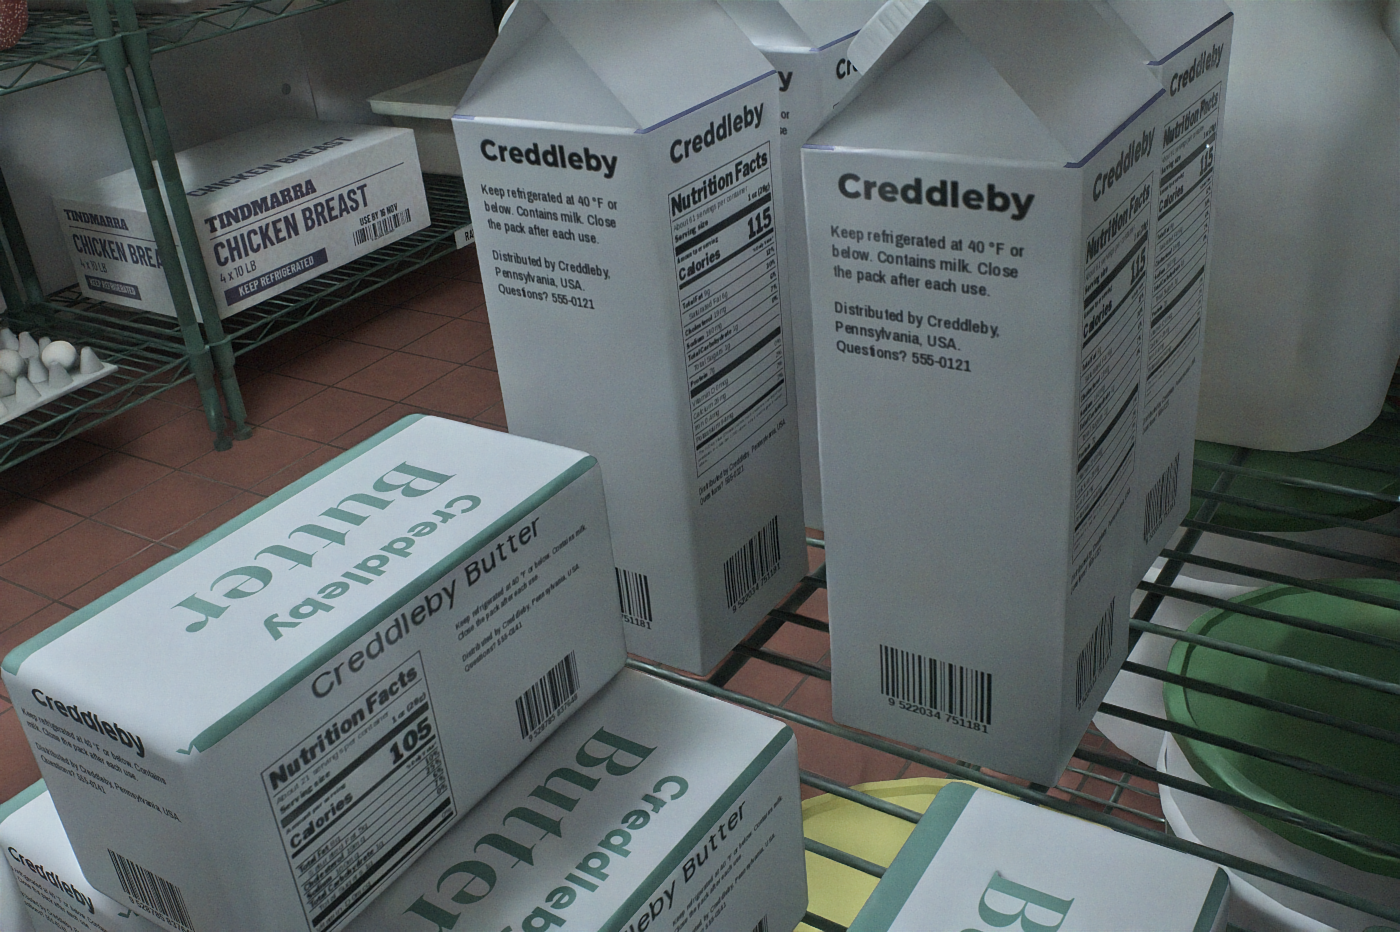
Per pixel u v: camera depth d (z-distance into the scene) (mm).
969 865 290
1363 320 521
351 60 2724
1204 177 449
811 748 1337
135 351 2080
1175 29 407
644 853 302
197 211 2006
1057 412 345
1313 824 380
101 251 2144
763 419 461
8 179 2192
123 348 2096
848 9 469
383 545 302
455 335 2368
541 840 309
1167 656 974
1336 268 510
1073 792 1025
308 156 2220
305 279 2195
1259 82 494
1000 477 361
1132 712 428
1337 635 456
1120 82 350
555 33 396
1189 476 514
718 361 430
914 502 380
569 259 411
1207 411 558
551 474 324
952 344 351
